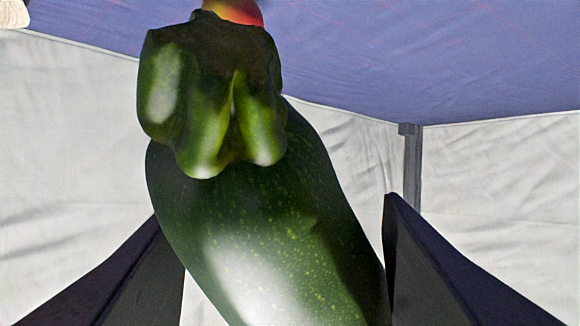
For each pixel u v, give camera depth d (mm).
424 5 374
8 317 475
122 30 476
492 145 851
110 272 67
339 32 446
